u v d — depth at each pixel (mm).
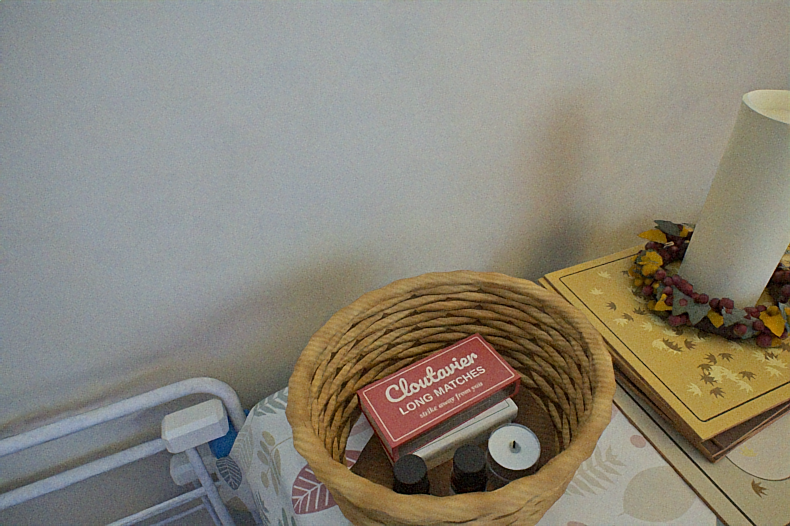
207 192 381
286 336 500
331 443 361
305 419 298
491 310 420
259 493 428
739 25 530
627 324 458
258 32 335
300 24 343
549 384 415
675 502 363
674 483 374
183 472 504
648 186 621
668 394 396
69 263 367
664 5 471
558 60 454
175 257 400
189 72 330
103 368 429
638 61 497
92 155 333
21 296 365
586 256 648
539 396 426
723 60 550
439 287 407
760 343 421
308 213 431
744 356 427
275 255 440
